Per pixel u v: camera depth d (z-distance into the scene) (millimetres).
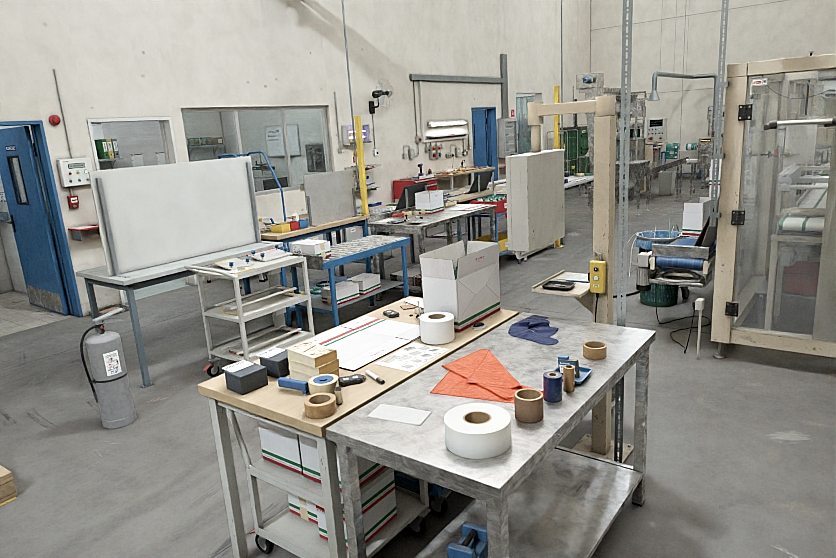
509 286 6763
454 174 11199
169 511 3047
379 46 10116
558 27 15358
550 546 2353
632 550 2560
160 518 2995
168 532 2883
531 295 6361
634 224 9994
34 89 6108
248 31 8050
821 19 13841
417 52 10935
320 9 9009
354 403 2159
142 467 3481
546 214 3167
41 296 7087
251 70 8148
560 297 6222
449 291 2789
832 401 3707
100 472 3457
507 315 3021
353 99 9750
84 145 6542
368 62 9943
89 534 2908
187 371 4893
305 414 2090
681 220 10069
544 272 7274
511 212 3057
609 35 16684
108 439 3842
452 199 7844
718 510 2776
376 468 2422
